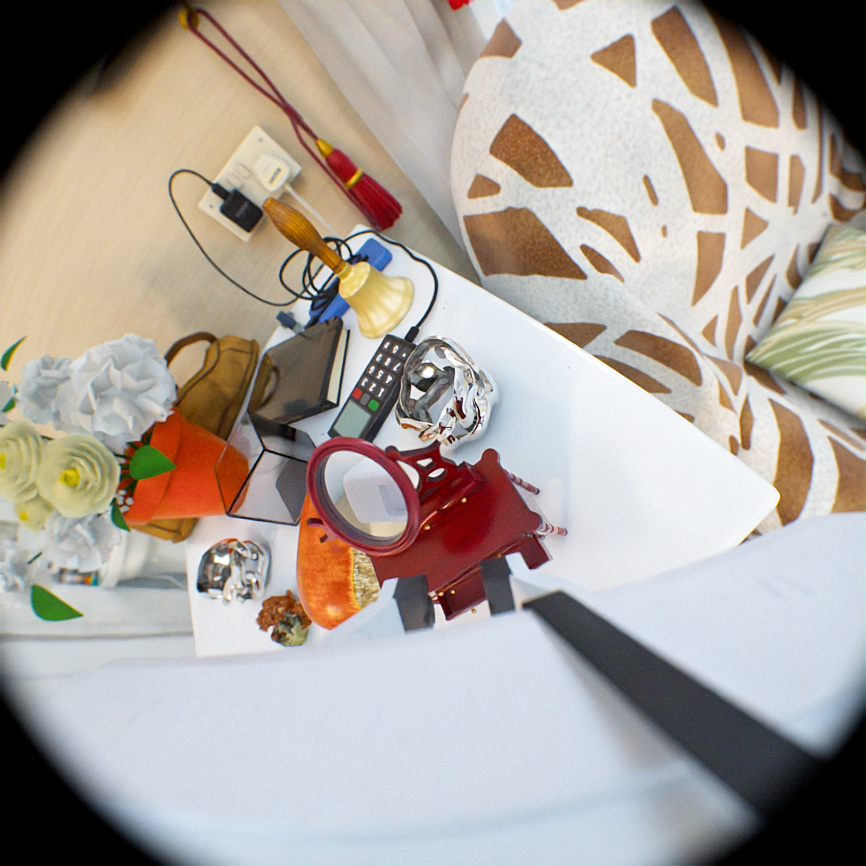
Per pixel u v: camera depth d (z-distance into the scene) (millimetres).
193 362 568
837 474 290
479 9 331
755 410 364
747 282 433
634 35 243
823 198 395
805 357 392
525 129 301
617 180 306
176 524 461
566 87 271
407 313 338
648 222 331
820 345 379
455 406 206
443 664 51
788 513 316
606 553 173
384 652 57
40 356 408
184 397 450
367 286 314
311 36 294
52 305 382
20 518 235
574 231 337
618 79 261
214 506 385
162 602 1178
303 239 264
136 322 472
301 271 574
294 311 511
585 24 244
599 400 201
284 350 418
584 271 353
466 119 351
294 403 357
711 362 406
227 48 313
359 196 496
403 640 61
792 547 52
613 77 261
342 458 124
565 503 195
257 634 321
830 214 417
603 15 239
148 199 381
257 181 419
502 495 140
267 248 518
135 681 55
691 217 340
